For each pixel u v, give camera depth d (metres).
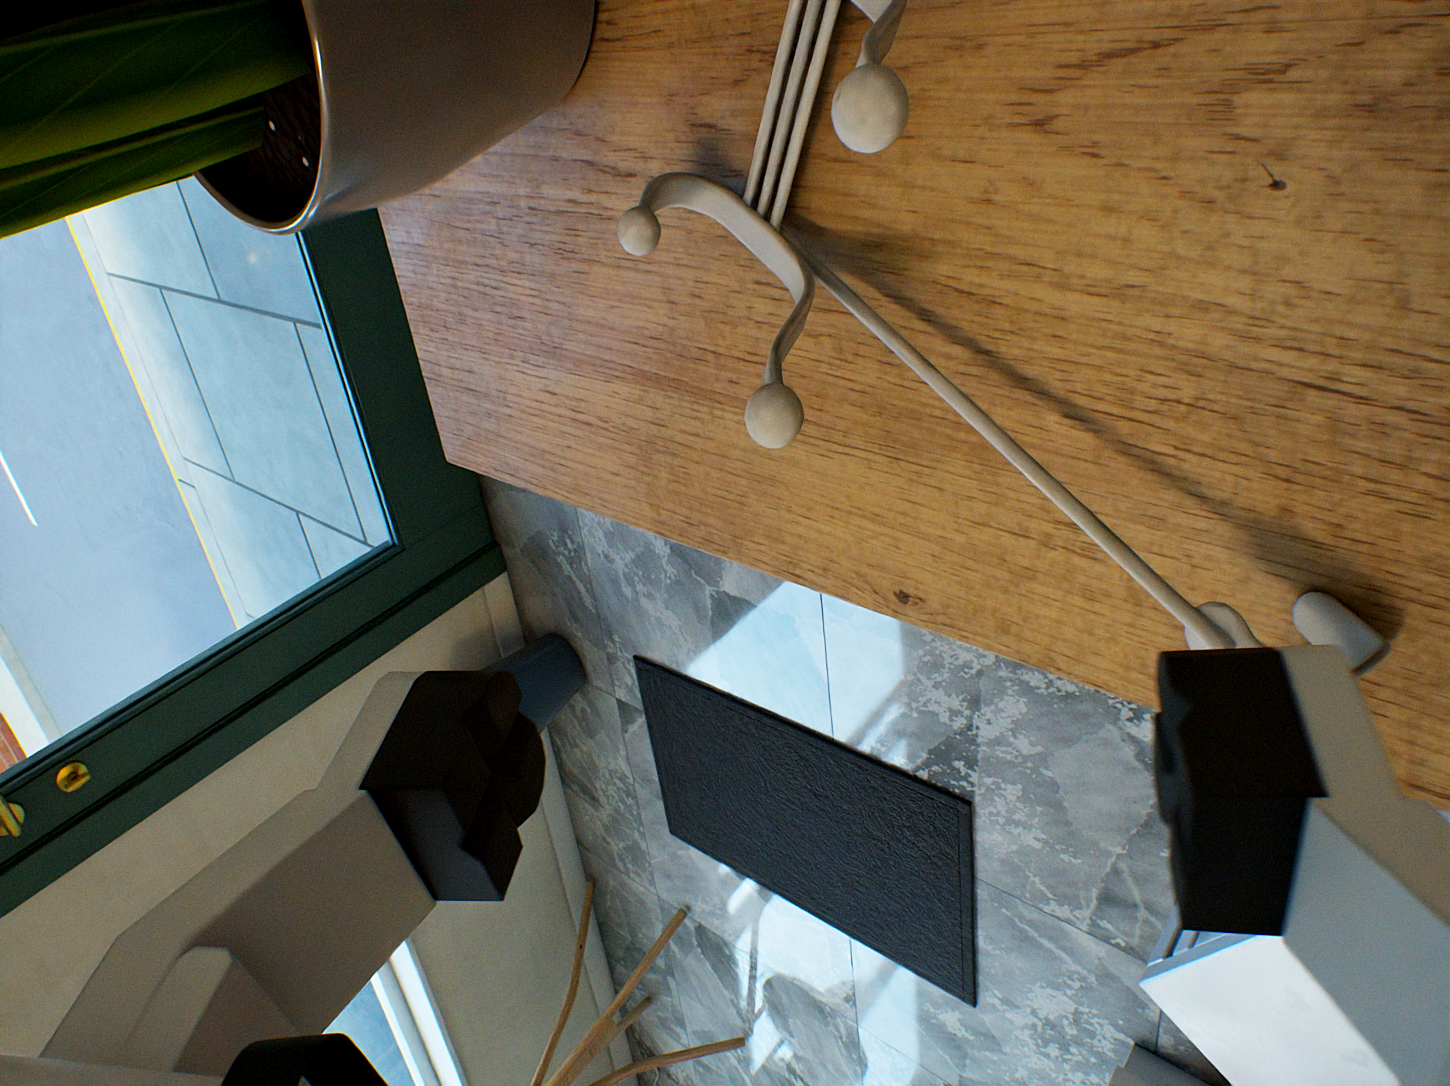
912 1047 2.103
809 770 1.898
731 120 0.388
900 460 0.407
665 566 1.923
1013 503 0.381
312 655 1.998
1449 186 0.255
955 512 0.401
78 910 1.752
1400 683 0.317
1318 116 0.266
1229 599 0.342
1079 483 0.360
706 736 2.077
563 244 0.482
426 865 0.107
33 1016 1.733
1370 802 0.075
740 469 0.471
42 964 1.725
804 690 1.815
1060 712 1.456
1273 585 0.330
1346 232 0.274
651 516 0.531
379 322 1.950
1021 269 0.338
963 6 0.313
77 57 0.291
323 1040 0.074
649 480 0.519
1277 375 0.301
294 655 1.967
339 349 1.903
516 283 0.519
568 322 0.505
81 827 1.711
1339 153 0.267
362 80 0.322
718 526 0.499
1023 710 1.500
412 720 0.106
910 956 1.951
